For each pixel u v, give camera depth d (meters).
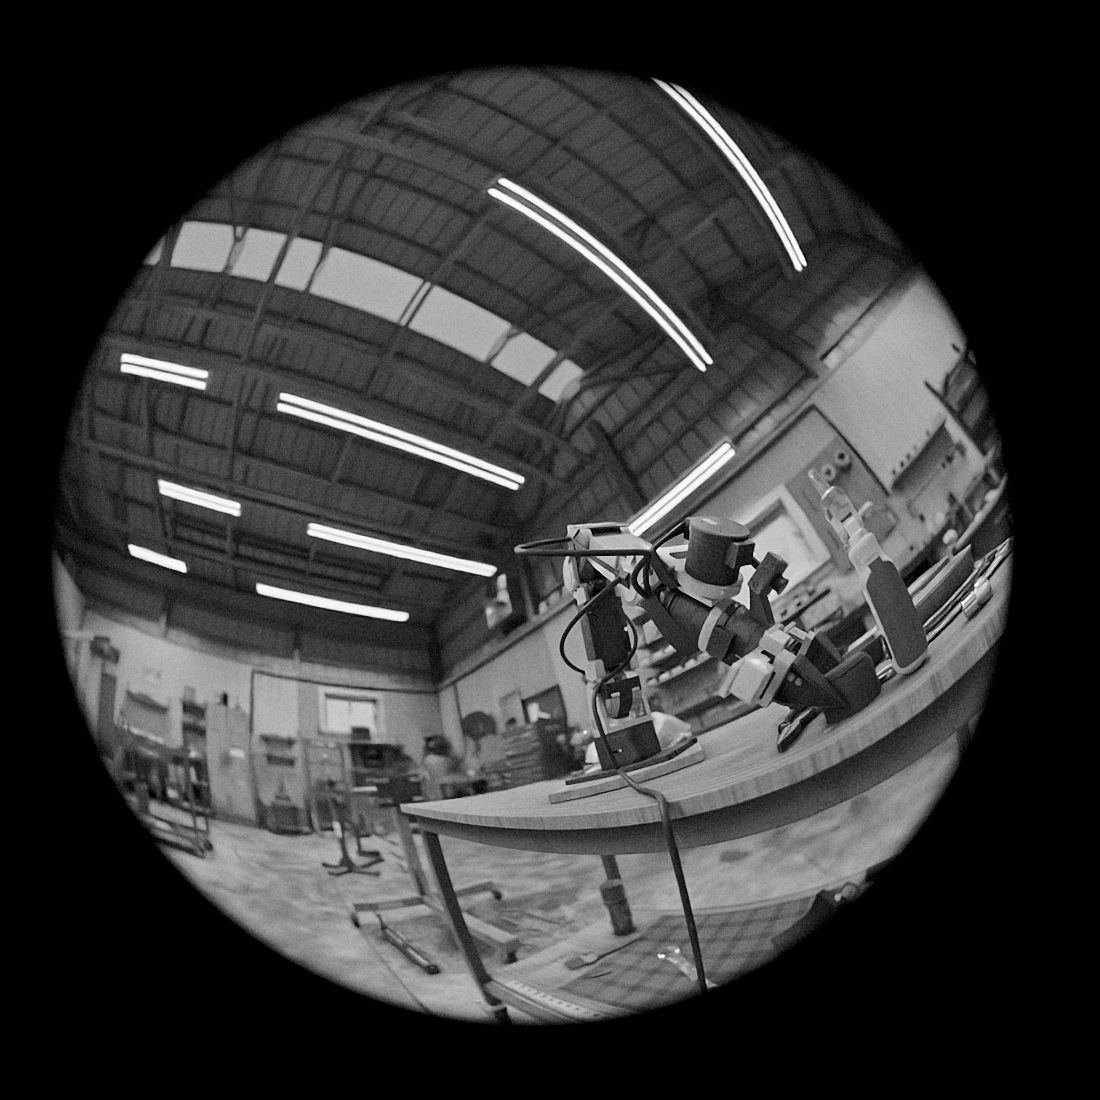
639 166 1.621
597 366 4.326
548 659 3.721
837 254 1.514
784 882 0.465
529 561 4.674
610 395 4.132
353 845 2.285
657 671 2.686
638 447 3.624
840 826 0.561
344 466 4.230
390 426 2.529
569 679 3.418
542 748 2.887
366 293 3.022
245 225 1.355
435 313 3.565
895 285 1.018
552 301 3.502
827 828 0.620
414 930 0.699
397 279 3.001
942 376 0.816
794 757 0.150
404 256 2.689
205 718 2.633
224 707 2.726
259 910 0.423
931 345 0.830
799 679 0.178
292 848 1.670
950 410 0.807
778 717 0.354
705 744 0.479
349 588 4.617
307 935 0.401
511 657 4.219
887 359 1.278
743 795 0.162
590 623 0.515
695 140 0.887
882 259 1.014
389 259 2.683
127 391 1.597
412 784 1.355
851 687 0.153
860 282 1.388
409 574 5.677
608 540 0.463
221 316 1.445
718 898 0.595
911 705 0.088
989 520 0.450
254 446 3.408
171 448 2.625
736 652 0.249
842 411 1.714
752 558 0.255
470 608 5.601
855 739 0.114
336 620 5.094
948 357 0.700
